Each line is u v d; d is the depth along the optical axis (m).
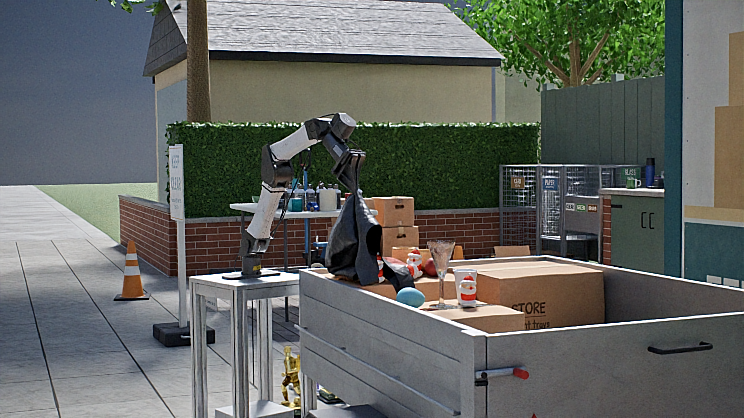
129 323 6.572
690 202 4.558
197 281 3.278
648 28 14.509
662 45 15.511
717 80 4.360
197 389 3.315
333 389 2.902
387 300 2.483
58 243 12.899
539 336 2.023
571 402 2.060
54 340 5.977
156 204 9.824
